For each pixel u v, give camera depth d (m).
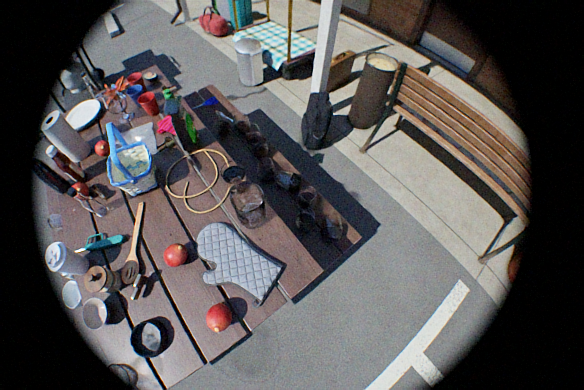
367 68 1.506
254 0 3.557
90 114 1.016
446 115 1.150
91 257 0.681
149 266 0.675
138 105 1.040
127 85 1.125
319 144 1.733
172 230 0.737
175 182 0.833
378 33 2.938
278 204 1.107
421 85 1.164
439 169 1.740
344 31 2.927
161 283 0.654
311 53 2.157
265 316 0.611
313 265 0.683
